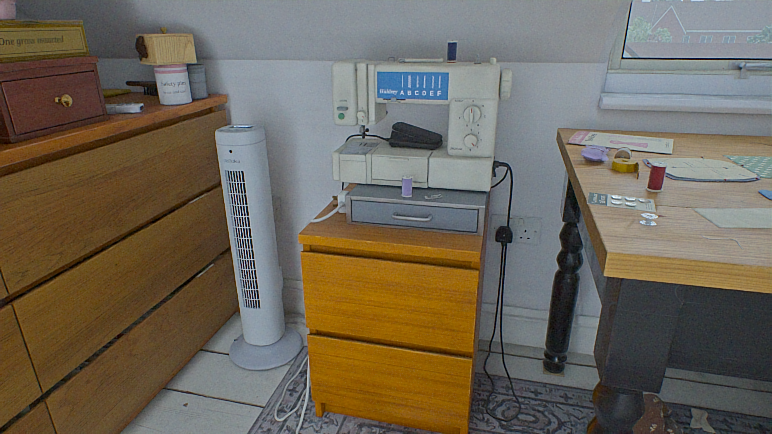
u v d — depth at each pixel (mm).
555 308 1373
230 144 1266
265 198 1361
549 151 1360
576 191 874
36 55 953
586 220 751
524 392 1379
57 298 984
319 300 1129
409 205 1071
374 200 1086
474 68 1045
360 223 1116
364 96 1115
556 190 1395
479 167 1086
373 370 1165
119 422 1182
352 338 1178
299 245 1682
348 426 1268
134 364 1216
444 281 1029
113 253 1118
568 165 1010
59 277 986
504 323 1575
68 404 1032
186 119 1389
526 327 1561
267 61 1467
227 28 1327
